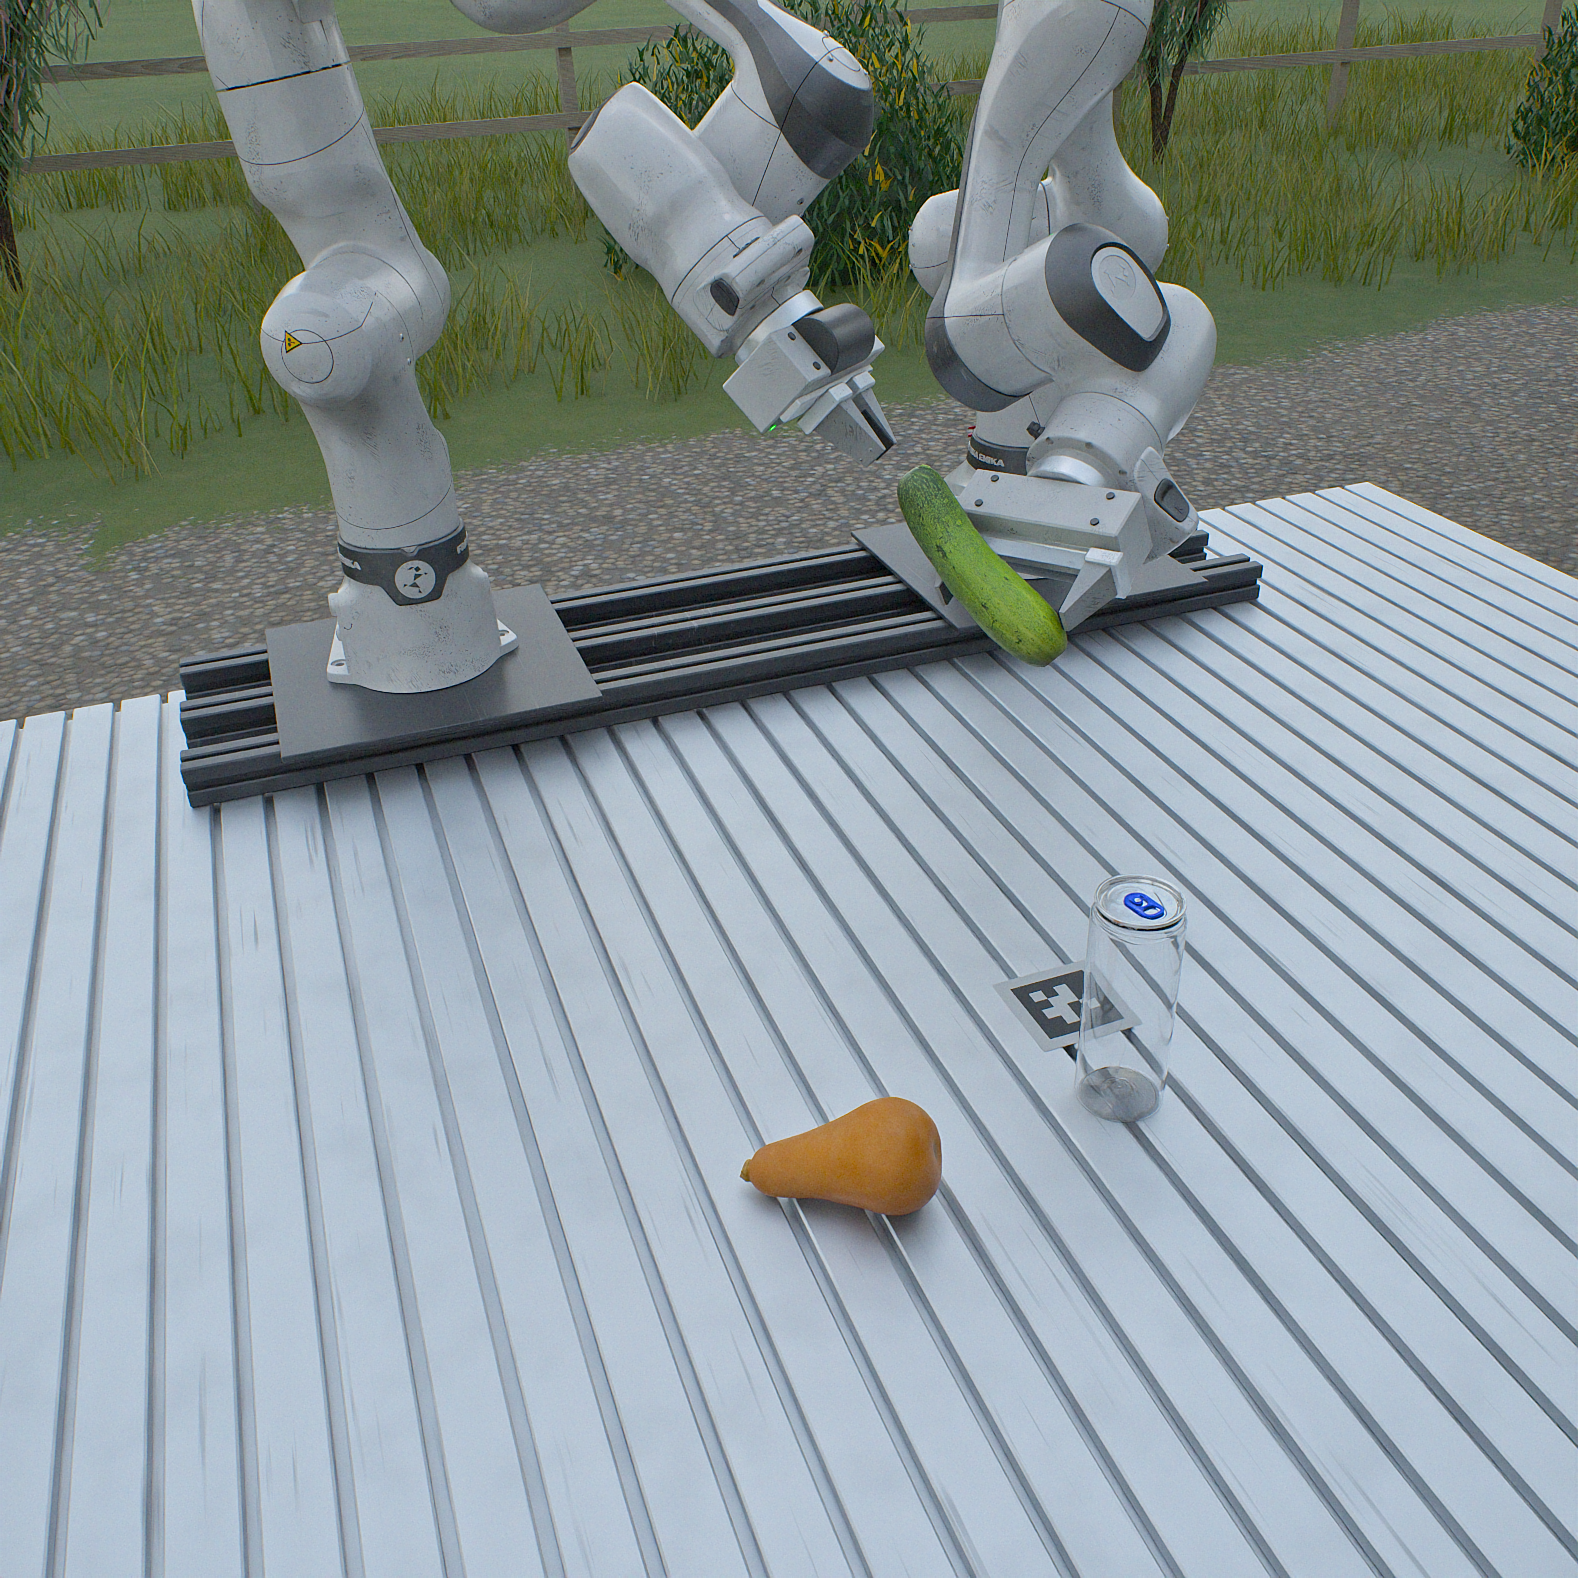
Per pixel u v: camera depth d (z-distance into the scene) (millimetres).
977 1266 848
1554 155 8917
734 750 1374
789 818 1269
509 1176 921
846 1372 790
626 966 1099
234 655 1498
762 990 1070
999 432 1522
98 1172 936
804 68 979
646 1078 993
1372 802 1259
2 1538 725
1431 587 1636
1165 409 1065
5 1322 837
